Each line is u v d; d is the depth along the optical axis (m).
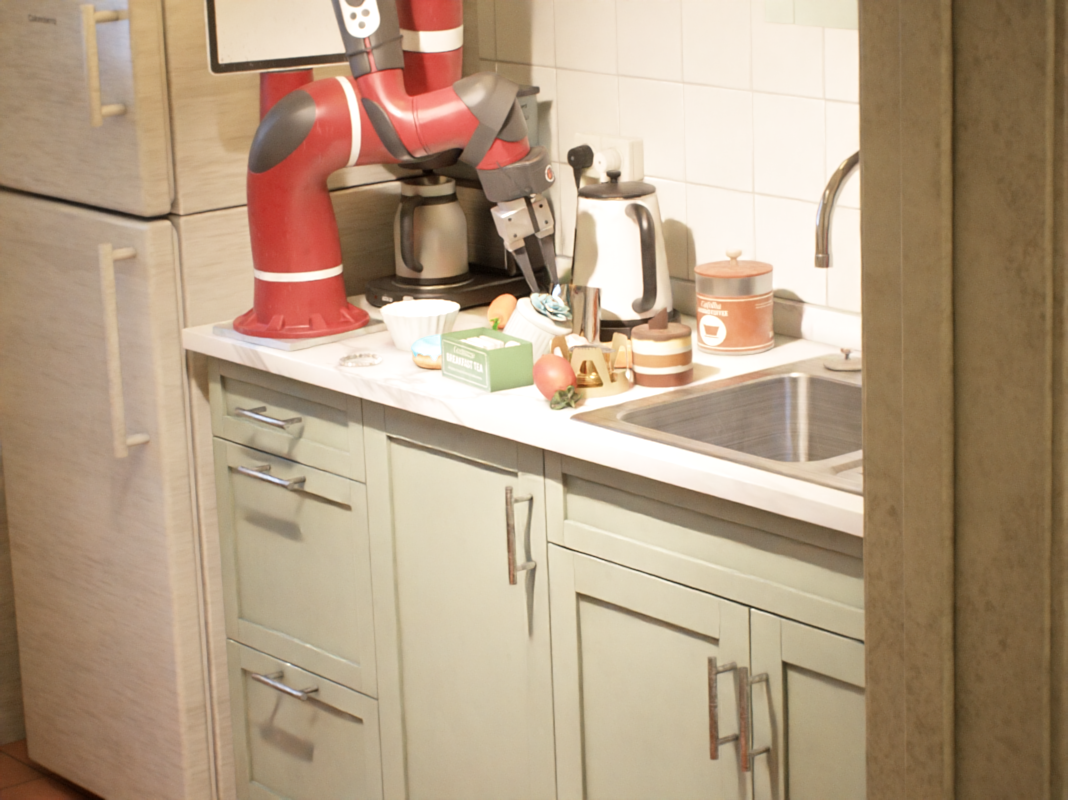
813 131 4.152
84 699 4.891
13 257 4.799
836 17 3.644
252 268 4.575
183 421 4.543
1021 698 1.752
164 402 4.514
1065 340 1.680
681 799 3.763
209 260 4.522
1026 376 1.700
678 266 4.442
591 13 4.495
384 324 4.393
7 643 5.278
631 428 3.747
